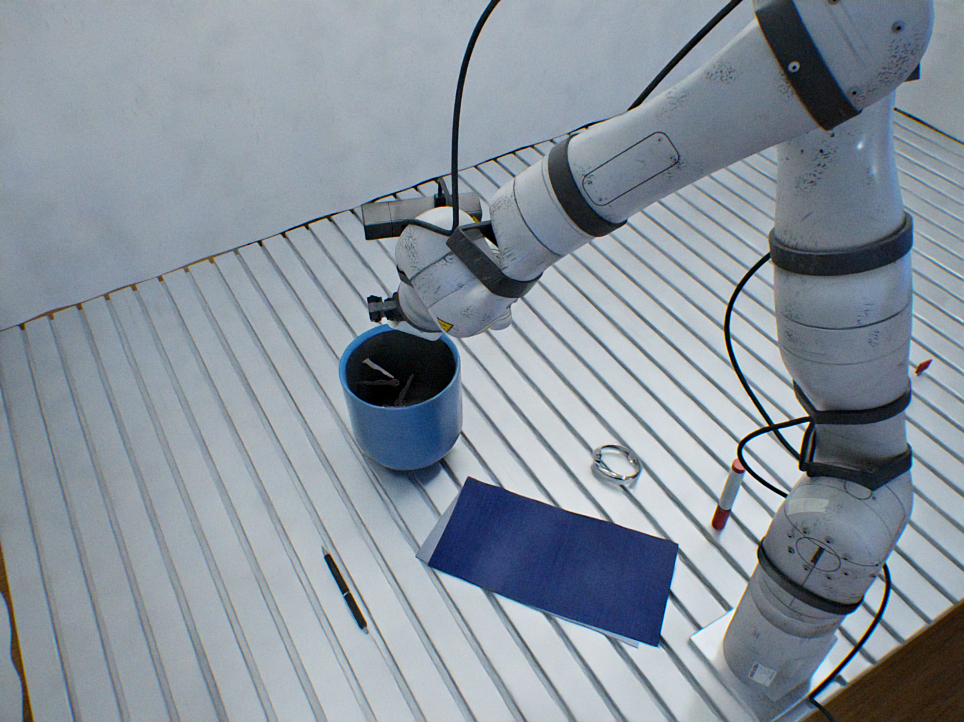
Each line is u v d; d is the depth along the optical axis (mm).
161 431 1177
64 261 1308
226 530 1040
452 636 930
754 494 1059
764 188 1546
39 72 1116
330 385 1215
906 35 415
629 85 1723
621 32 1615
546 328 1289
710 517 1032
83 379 1240
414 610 954
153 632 945
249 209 1426
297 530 1037
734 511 1038
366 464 1123
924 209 1483
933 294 1318
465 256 588
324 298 1357
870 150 518
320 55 1311
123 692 896
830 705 1545
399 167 1542
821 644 778
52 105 1151
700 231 1459
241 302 1356
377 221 800
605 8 1561
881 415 597
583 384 1201
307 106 1363
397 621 945
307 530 1037
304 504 1065
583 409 1167
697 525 1035
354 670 905
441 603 960
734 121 465
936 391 1171
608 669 898
